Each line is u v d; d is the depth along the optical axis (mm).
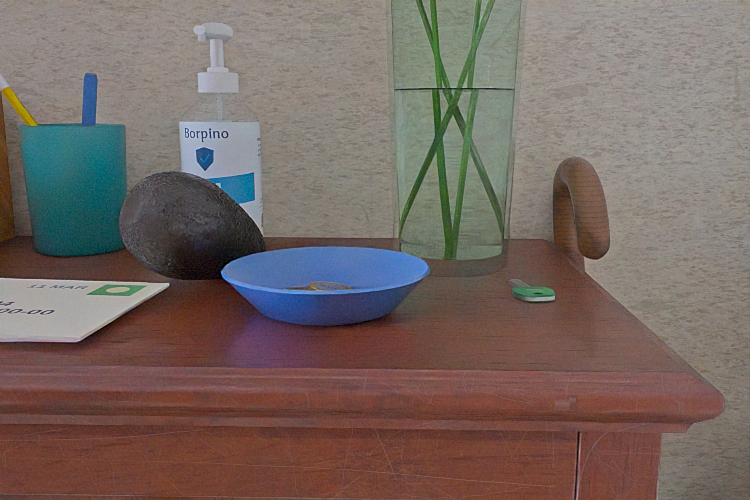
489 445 340
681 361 350
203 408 324
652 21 624
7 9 640
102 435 346
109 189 578
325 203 664
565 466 341
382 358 343
